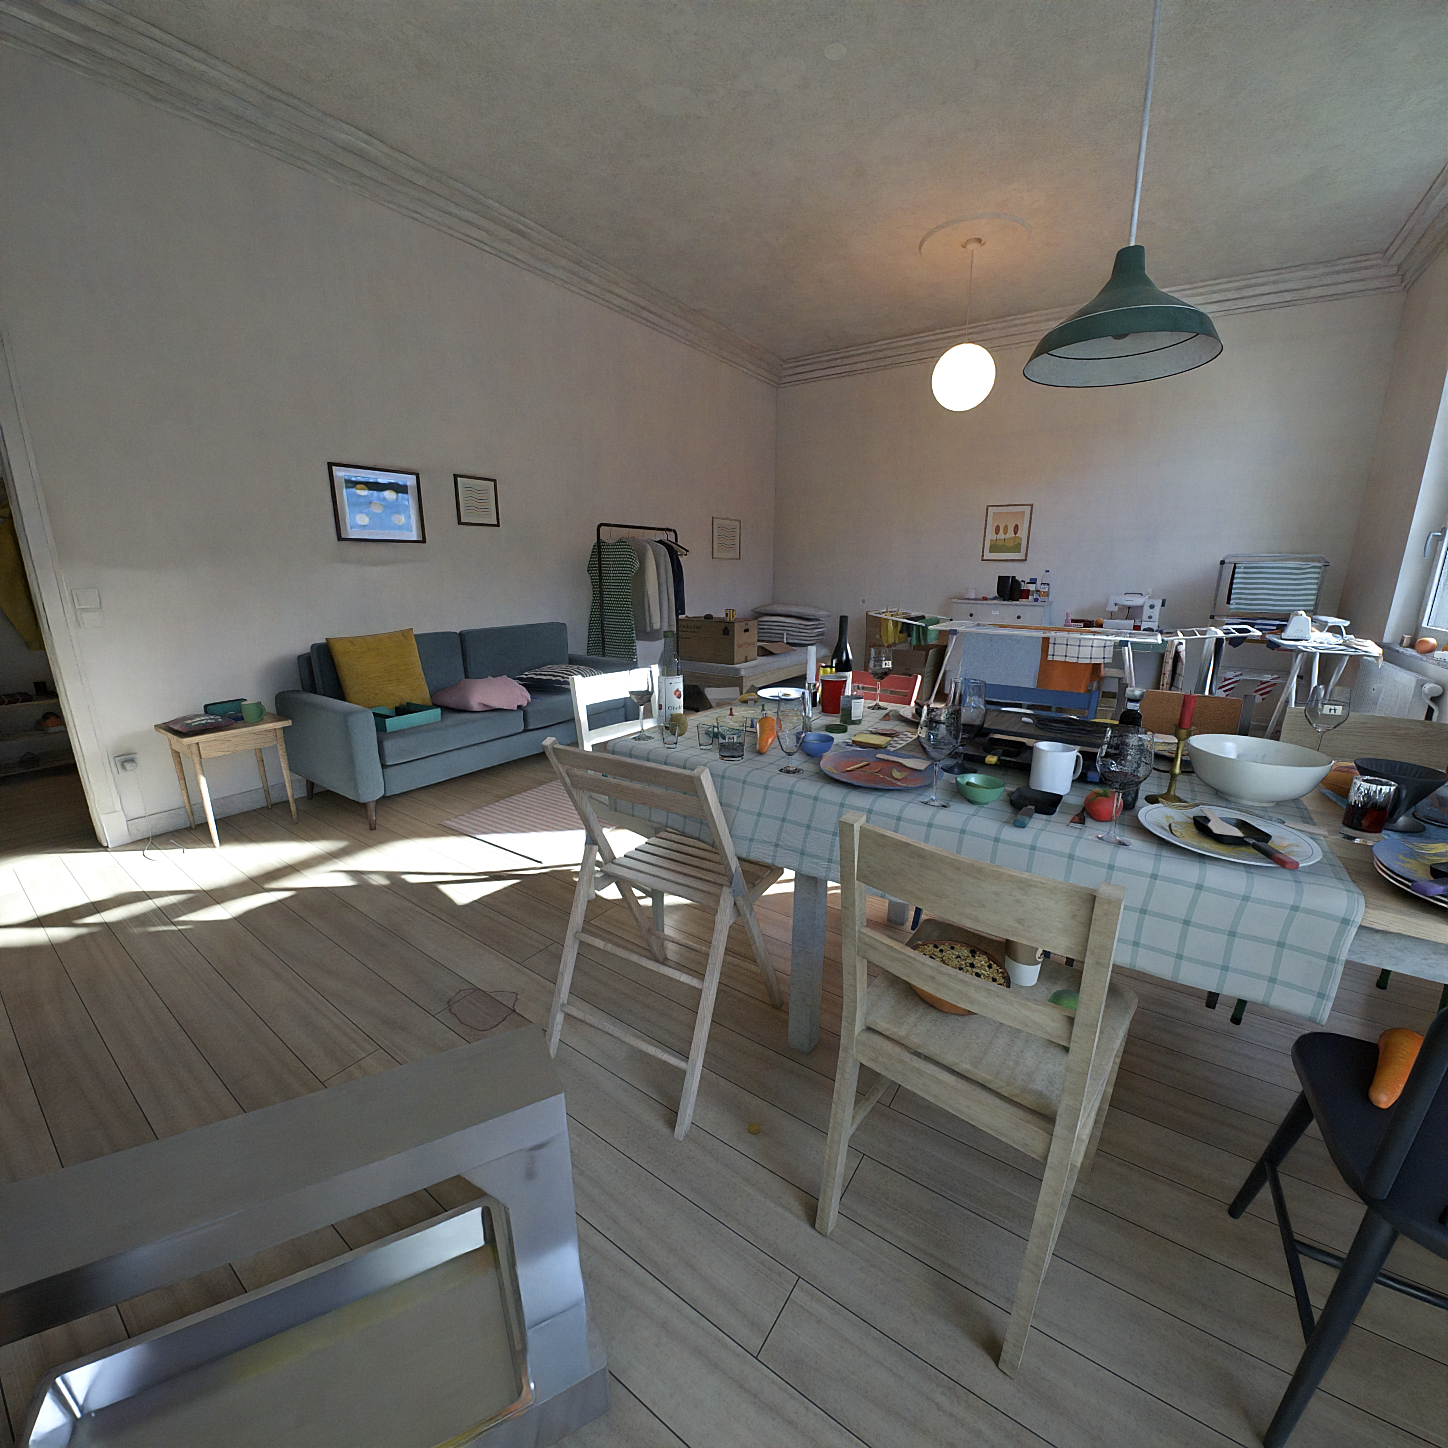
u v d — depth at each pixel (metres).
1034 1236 0.863
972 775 1.247
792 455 6.564
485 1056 0.853
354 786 2.724
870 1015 1.051
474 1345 0.903
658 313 4.801
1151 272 4.186
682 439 5.389
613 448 4.747
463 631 3.653
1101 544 5.156
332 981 1.801
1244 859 0.921
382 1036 1.590
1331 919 0.836
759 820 1.331
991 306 4.835
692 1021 1.663
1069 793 1.263
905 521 6.044
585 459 4.539
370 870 2.478
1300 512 4.393
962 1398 0.877
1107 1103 1.141
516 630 3.895
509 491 4.056
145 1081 1.421
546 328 4.087
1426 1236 0.681
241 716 2.777
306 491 3.082
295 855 2.597
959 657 5.564
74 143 2.206
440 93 2.623
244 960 1.888
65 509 2.374
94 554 2.467
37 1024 1.587
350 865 2.517
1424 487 3.230
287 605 3.093
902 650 5.681
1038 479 5.318
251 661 2.999
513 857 2.606
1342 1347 0.917
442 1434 0.800
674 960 1.926
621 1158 1.265
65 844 2.660
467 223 3.489
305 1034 1.590
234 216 2.652
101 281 2.343
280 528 3.014
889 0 2.168
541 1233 0.831
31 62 2.071
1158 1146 1.283
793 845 1.283
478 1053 0.858
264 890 2.308
